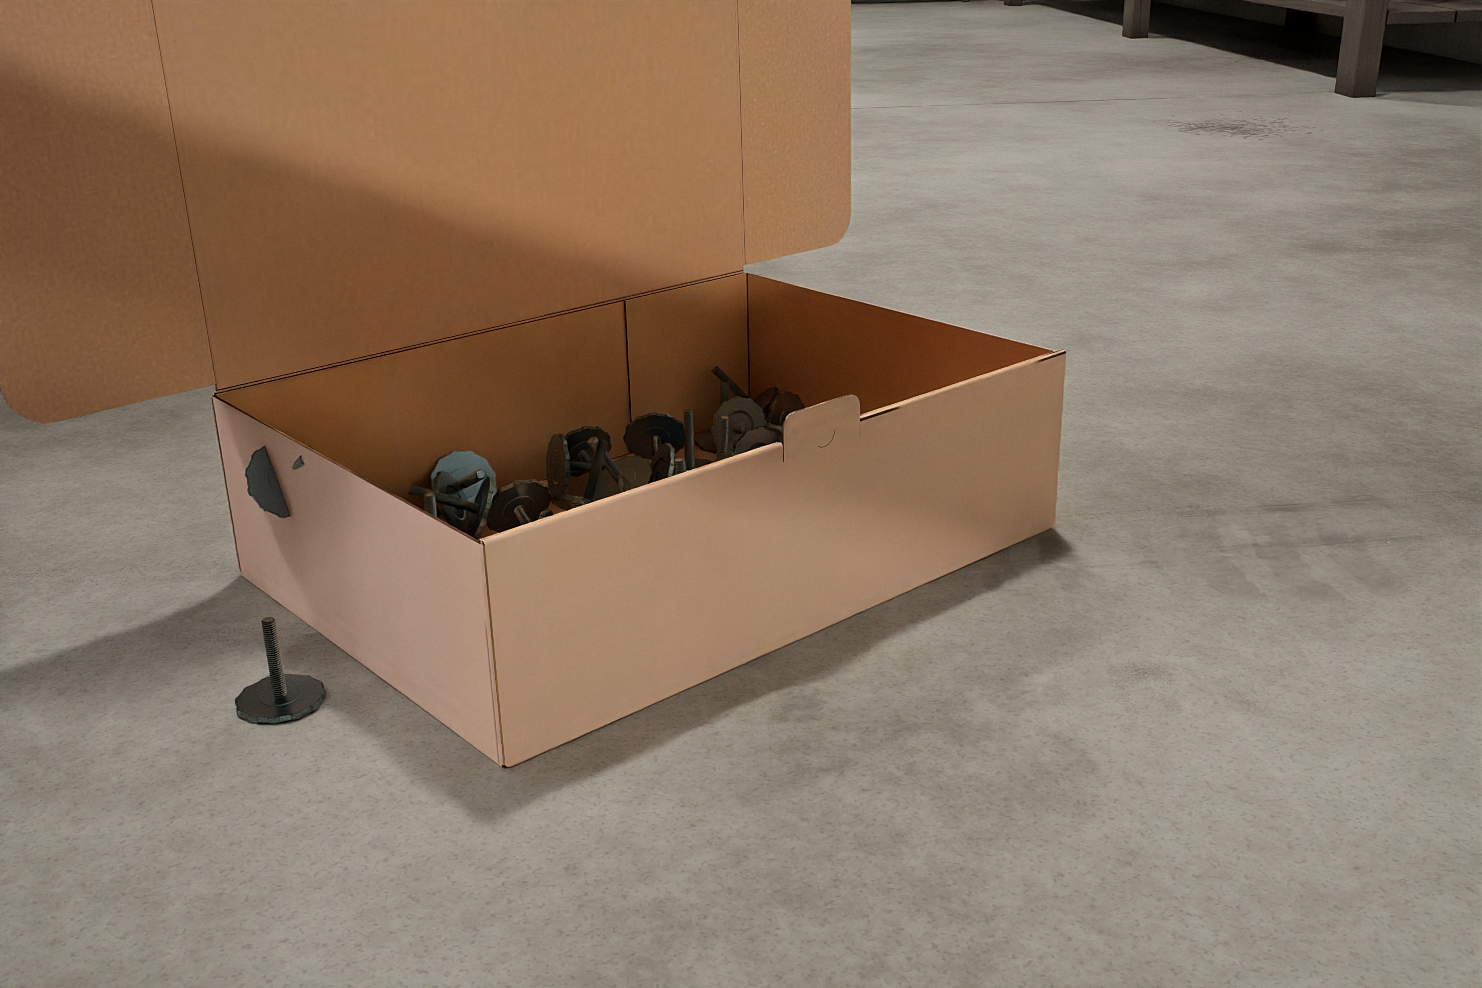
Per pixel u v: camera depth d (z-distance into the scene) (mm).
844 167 966
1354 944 482
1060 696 633
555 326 847
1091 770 579
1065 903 504
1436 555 757
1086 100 2365
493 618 561
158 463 915
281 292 732
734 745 601
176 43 668
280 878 525
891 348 853
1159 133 2041
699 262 906
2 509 851
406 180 761
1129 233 1464
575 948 487
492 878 523
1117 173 1767
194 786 581
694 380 927
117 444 949
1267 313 1185
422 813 561
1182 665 656
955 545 742
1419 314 1174
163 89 670
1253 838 536
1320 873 517
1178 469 874
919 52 3096
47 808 569
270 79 701
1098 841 536
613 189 849
